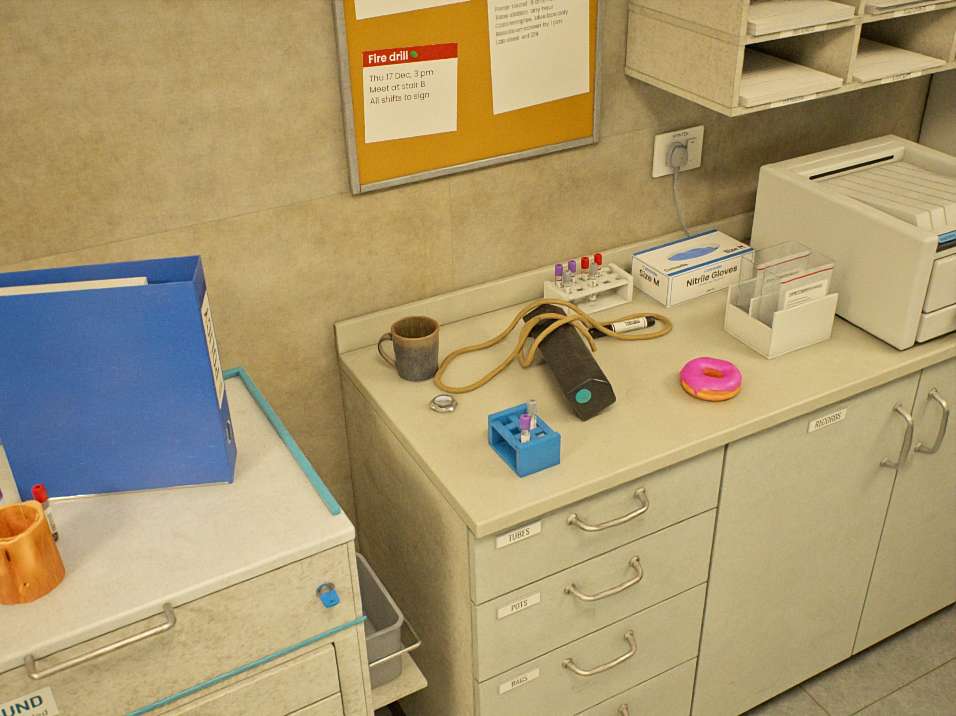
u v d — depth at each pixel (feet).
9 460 4.373
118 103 4.779
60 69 4.589
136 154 4.928
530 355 5.645
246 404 5.146
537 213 6.281
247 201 5.318
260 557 4.169
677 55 5.618
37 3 4.423
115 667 4.027
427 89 5.474
